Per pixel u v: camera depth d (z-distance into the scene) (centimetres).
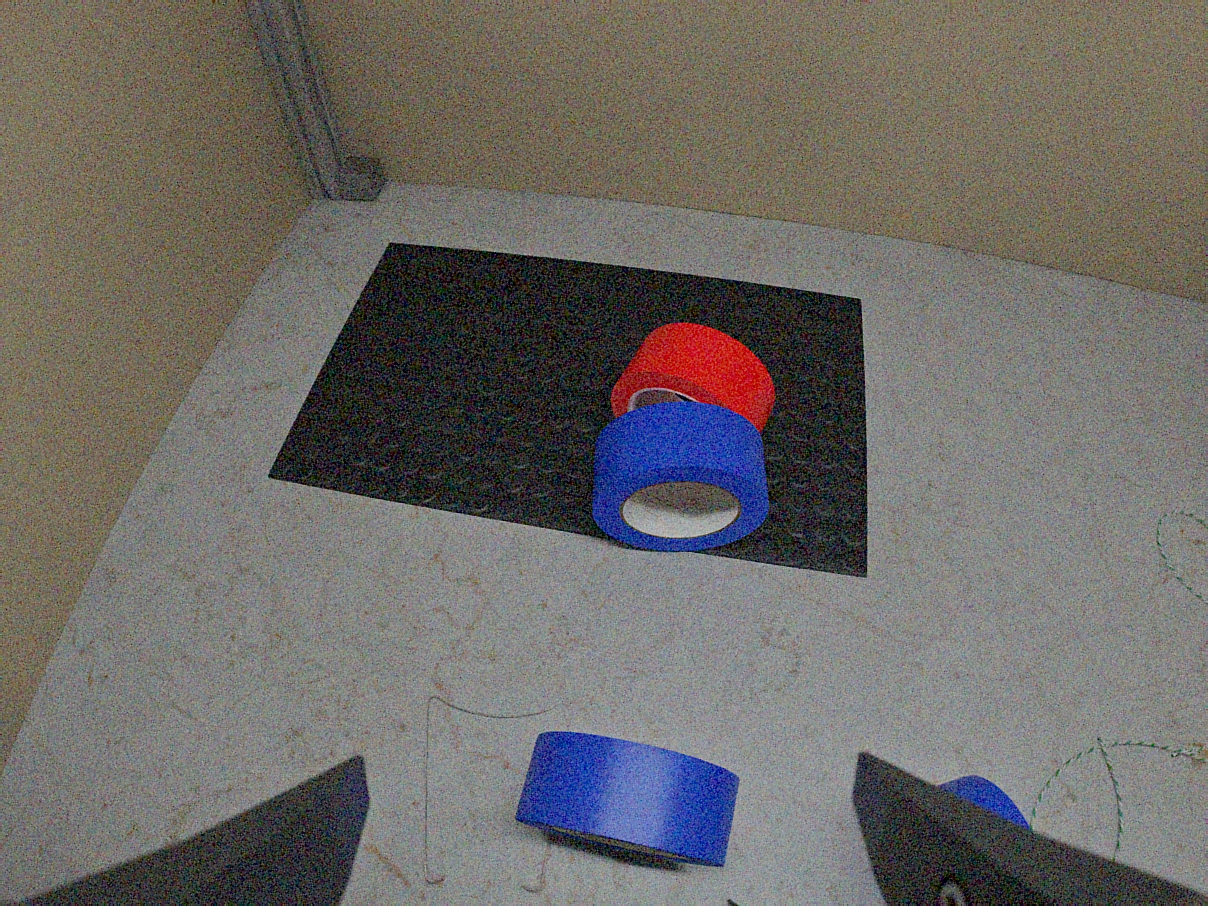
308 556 52.8
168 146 53.3
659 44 60.2
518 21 60.5
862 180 67.5
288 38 60.7
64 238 44.5
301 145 71.5
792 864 40.3
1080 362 62.5
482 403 60.3
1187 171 56.1
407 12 61.1
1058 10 48.5
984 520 53.4
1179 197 58.5
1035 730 43.9
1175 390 60.5
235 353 64.8
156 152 52.1
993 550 51.9
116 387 52.8
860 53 56.7
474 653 48.6
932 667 47.1
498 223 74.1
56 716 44.9
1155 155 56.0
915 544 52.5
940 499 54.6
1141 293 68.2
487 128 71.0
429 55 64.8
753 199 72.3
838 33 55.7
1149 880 6.1
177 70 51.9
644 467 43.2
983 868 7.3
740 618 49.7
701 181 71.8
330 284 69.6
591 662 48.1
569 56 62.7
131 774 43.0
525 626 49.7
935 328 64.9
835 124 63.1
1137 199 60.3
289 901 8.4
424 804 42.6
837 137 64.2
